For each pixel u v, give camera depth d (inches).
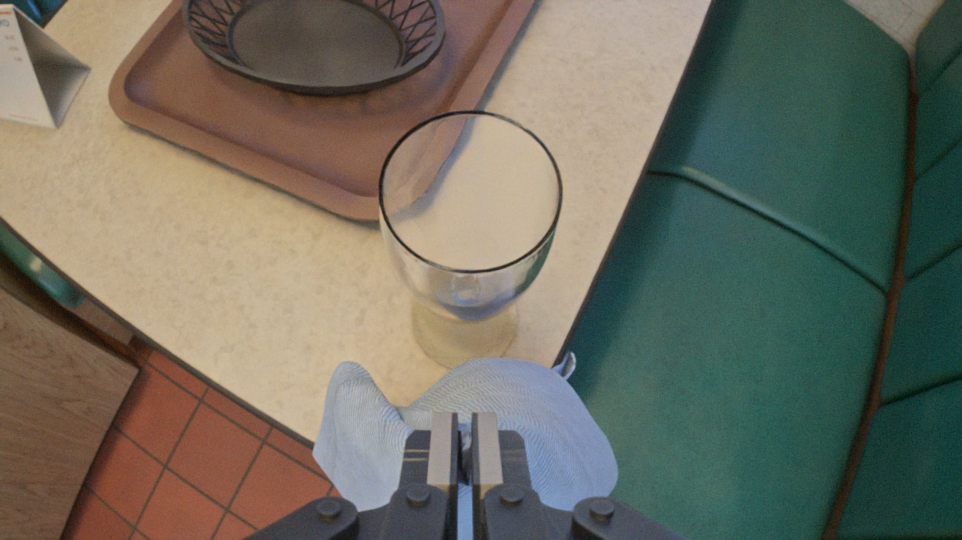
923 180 29.39
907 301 26.91
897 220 31.58
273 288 16.52
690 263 29.47
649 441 26.31
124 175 17.65
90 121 18.38
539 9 20.43
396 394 15.64
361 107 18.58
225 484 41.71
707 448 26.16
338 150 18.01
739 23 35.66
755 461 25.97
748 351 27.83
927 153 29.74
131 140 18.11
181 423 43.13
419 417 8.38
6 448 28.09
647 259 29.60
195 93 18.68
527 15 19.37
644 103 19.14
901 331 26.39
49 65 19.32
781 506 25.41
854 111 33.61
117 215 17.14
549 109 18.89
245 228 17.13
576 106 18.98
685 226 30.21
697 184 31.73
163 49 19.04
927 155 29.68
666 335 28.13
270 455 42.72
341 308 16.40
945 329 22.21
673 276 29.21
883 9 36.49
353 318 16.31
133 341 45.19
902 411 23.19
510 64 19.48
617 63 19.69
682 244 29.84
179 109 18.42
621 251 30.47
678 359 27.70
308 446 15.17
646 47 20.02
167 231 17.01
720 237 30.01
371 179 17.69
